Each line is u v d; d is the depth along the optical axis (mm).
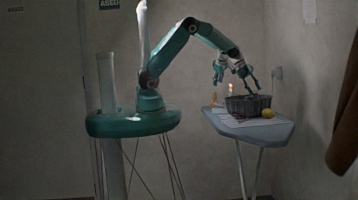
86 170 3526
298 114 2831
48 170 3504
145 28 2573
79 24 3389
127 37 3433
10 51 3376
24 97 3425
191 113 3537
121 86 3472
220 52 2650
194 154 3576
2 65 3383
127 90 3479
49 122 3462
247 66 2466
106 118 2418
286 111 3084
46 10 3362
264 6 3402
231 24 3481
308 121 2653
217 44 2445
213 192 3624
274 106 3380
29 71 3405
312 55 2495
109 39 3425
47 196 3527
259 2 3477
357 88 1290
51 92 3437
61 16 3377
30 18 3360
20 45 3377
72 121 3474
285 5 2890
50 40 3391
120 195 2614
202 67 3502
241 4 3469
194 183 3603
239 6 3470
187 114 3535
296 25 2717
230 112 2564
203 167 3593
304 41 2604
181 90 3510
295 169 2969
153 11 3426
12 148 3462
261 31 3504
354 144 1275
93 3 3384
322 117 2421
